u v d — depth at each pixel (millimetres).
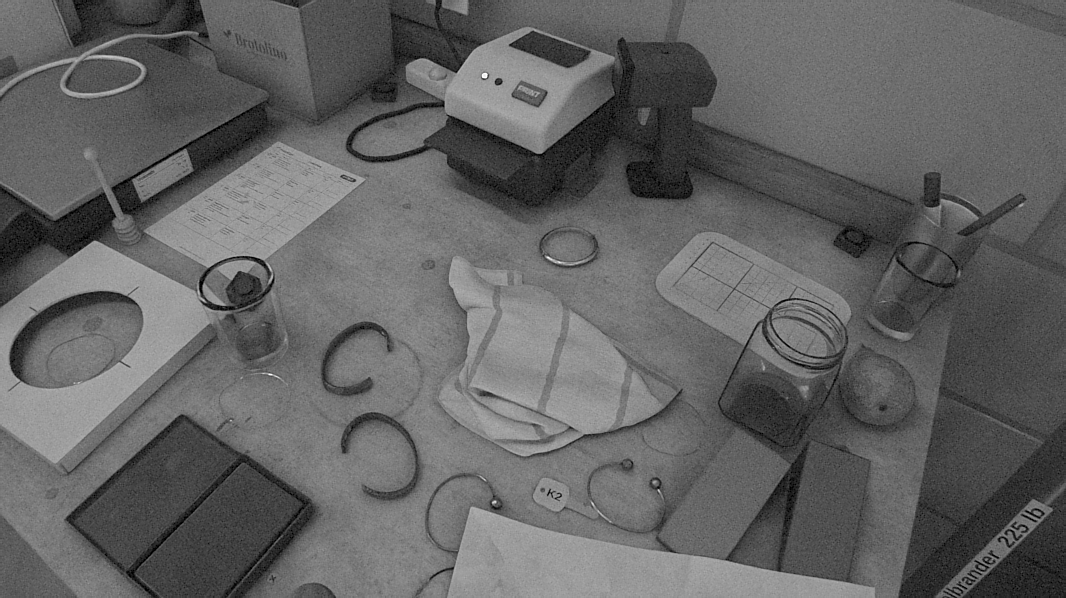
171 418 510
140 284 584
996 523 619
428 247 670
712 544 452
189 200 700
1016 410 770
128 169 644
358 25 812
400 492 471
